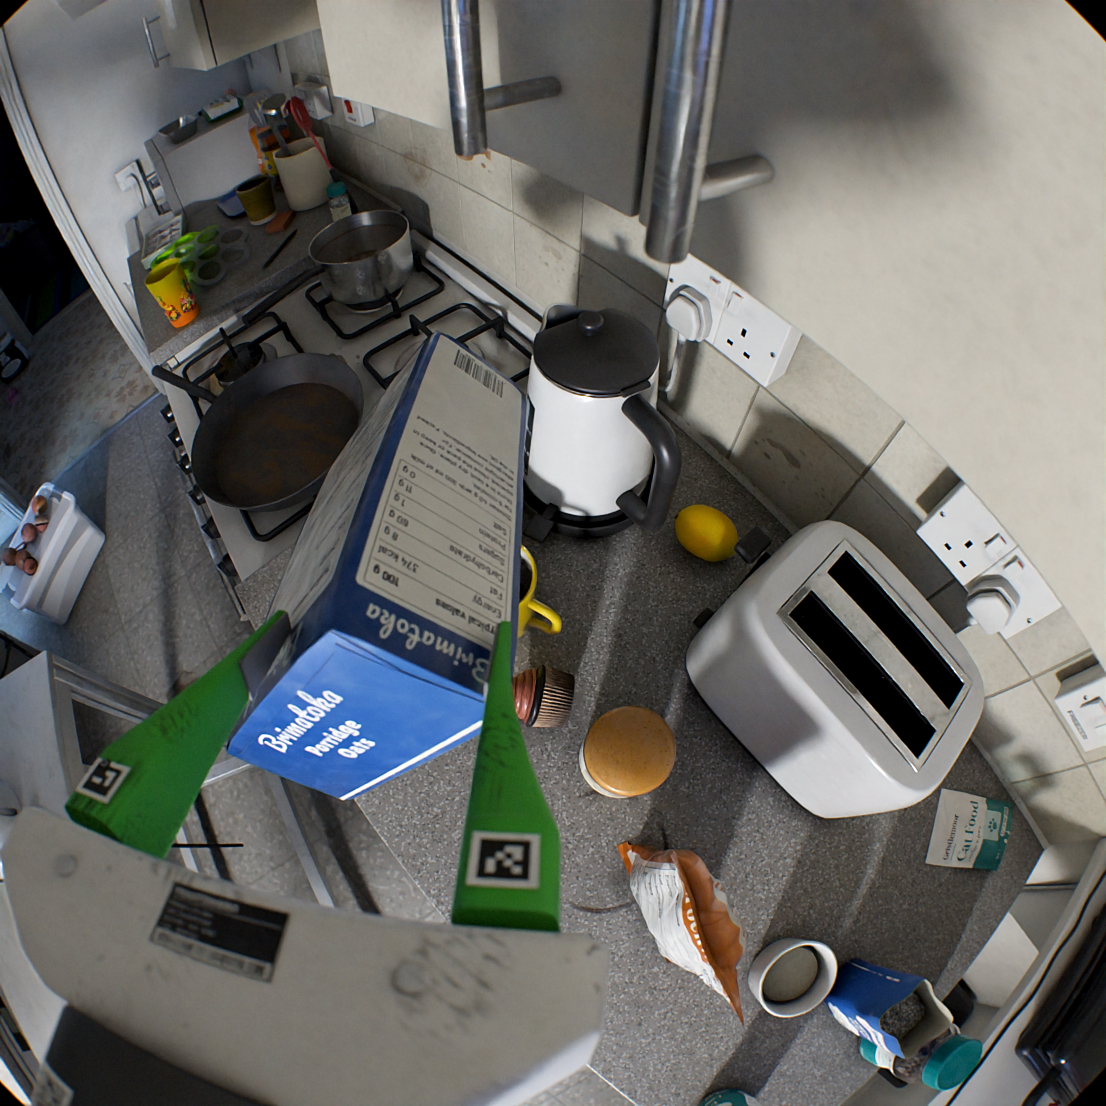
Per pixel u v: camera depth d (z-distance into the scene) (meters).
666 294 0.542
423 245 0.957
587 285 0.701
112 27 0.627
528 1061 0.053
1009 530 0.122
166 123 1.114
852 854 0.485
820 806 0.467
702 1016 0.414
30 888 0.055
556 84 0.150
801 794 0.483
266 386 0.762
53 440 1.926
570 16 0.122
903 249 0.105
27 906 0.051
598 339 0.490
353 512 0.195
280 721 0.192
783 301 0.151
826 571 0.425
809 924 0.454
